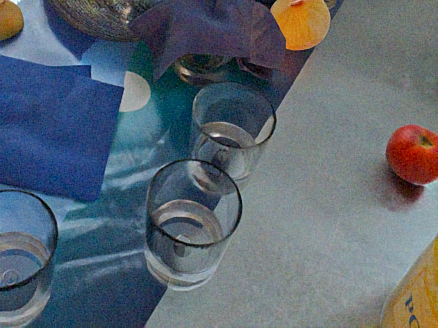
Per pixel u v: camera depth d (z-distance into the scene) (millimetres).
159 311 545
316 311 559
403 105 759
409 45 843
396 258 606
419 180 643
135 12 756
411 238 624
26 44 770
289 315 554
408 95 773
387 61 815
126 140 677
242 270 581
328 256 600
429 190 670
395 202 654
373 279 587
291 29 778
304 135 709
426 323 470
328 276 585
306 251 602
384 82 785
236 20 684
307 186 658
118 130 686
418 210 649
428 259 487
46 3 831
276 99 744
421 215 645
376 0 911
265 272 582
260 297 564
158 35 731
